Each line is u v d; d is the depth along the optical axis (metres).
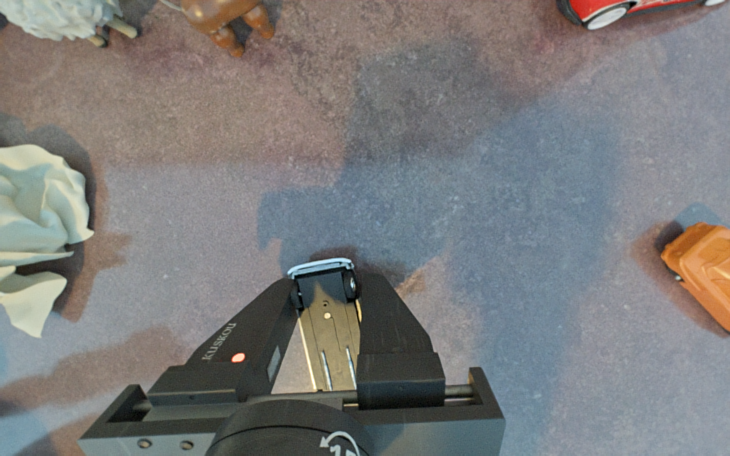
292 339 0.193
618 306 0.182
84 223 0.184
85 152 0.186
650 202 0.176
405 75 0.174
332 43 0.174
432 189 0.180
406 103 0.176
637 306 0.182
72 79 0.182
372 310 0.142
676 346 0.183
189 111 0.181
